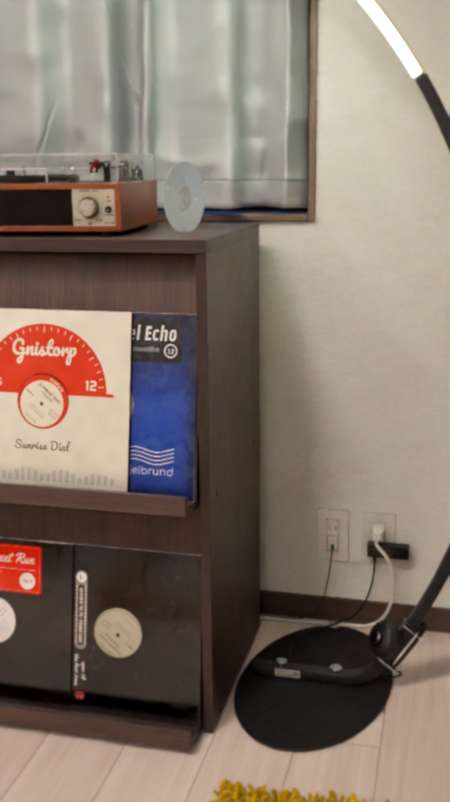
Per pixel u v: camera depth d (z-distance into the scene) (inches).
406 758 62.82
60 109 77.74
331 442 78.05
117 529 65.51
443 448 75.89
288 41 69.62
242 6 71.94
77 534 66.26
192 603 64.39
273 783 60.43
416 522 77.99
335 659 74.89
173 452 60.84
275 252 75.25
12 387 62.87
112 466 61.53
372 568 79.94
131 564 65.27
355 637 78.33
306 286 75.33
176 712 65.23
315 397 77.43
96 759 63.06
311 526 80.34
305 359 76.83
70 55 76.68
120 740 65.11
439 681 72.10
